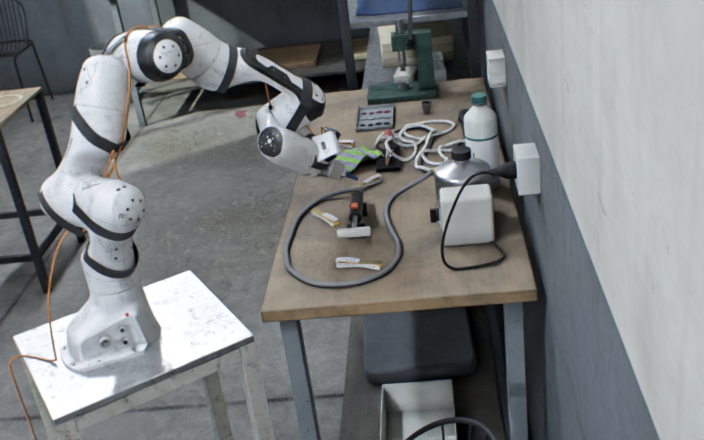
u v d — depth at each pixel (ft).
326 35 20.931
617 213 3.460
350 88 10.917
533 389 7.945
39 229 14.843
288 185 15.259
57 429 5.831
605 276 3.840
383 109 9.749
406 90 10.034
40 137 19.069
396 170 8.240
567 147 4.632
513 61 7.198
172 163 16.811
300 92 6.816
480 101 7.315
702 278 2.381
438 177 6.978
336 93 10.461
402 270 6.601
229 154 16.881
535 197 6.406
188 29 6.284
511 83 7.544
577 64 4.098
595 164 3.852
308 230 7.368
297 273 6.666
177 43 6.025
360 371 9.065
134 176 16.451
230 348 6.343
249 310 11.763
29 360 6.457
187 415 9.925
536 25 5.498
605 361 4.025
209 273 12.796
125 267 6.207
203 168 16.404
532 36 5.755
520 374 6.608
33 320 12.191
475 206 6.660
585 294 4.446
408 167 8.284
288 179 15.489
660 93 2.654
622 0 3.057
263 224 14.017
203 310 6.795
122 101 5.976
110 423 9.959
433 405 8.375
